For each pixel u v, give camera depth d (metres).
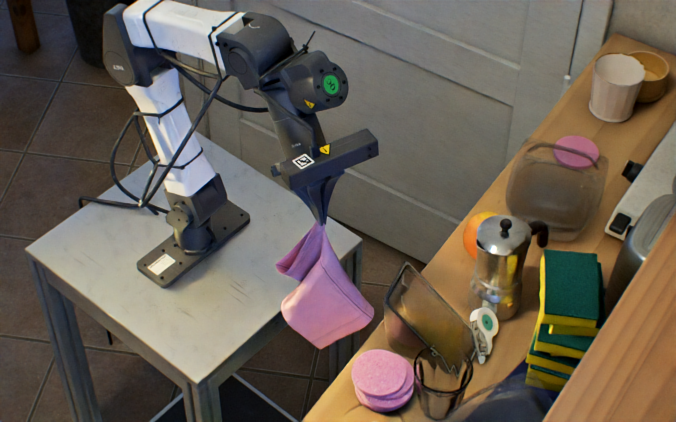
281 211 1.964
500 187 1.909
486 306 1.697
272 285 1.854
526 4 2.299
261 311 1.817
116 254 1.894
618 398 0.763
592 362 0.783
